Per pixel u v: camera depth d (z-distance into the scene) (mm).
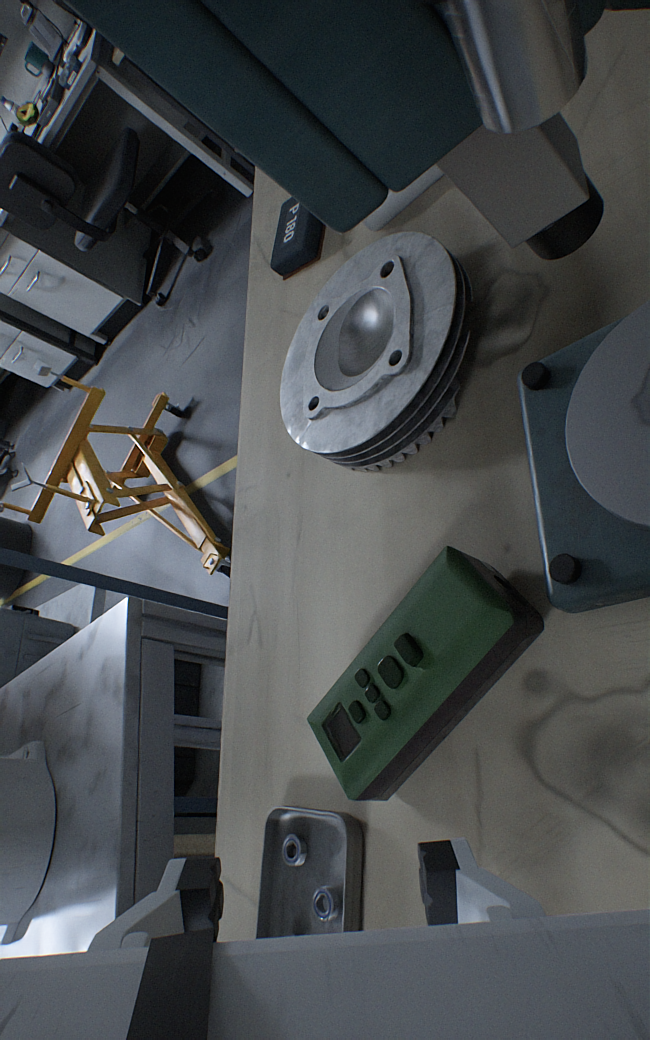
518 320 339
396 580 352
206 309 2791
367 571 370
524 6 65
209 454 2418
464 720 298
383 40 95
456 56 98
